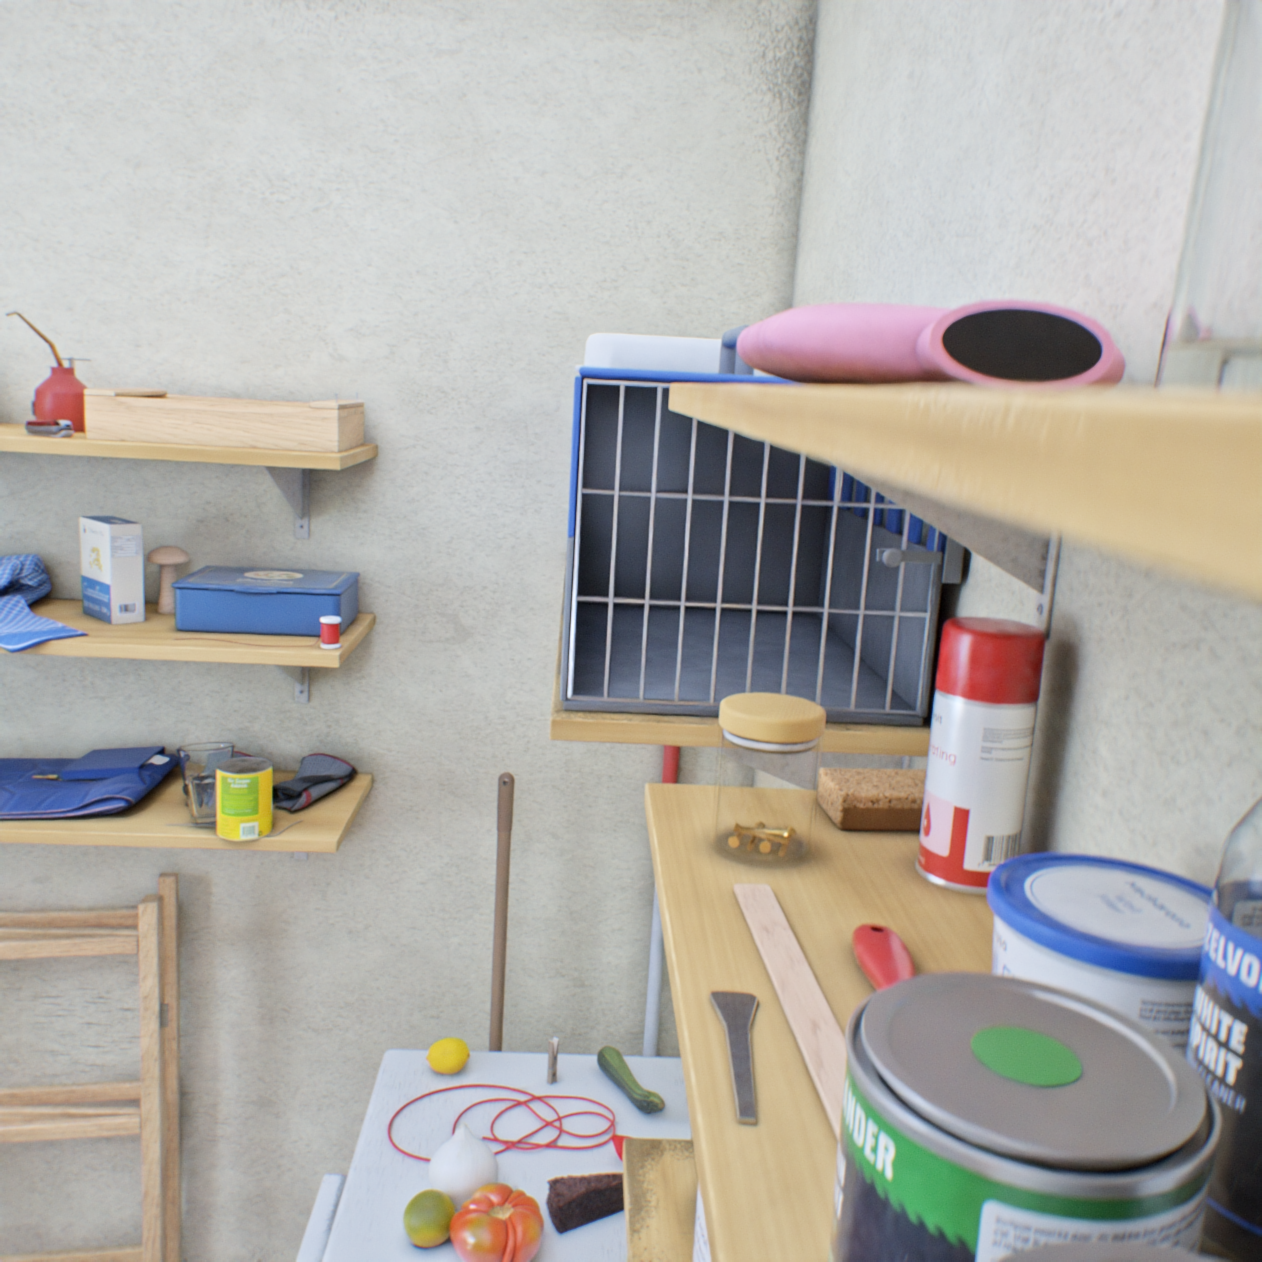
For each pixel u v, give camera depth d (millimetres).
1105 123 762
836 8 1646
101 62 1779
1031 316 515
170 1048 2044
